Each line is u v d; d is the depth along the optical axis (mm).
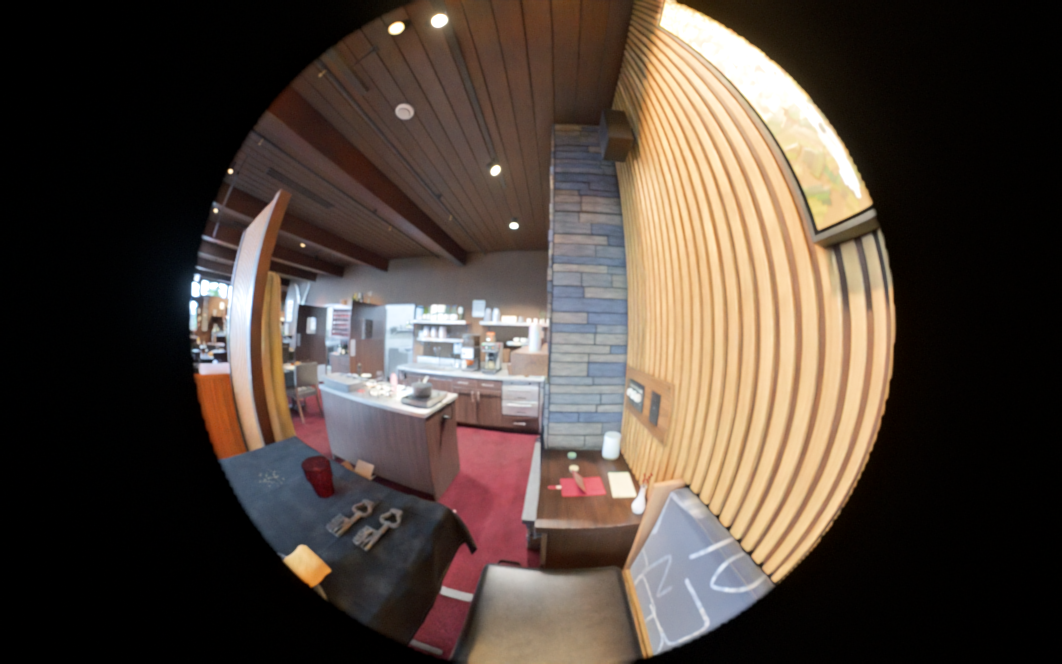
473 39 443
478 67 644
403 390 1875
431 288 3777
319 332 3825
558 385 1044
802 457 132
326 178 1206
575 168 1100
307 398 2621
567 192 1102
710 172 342
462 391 3015
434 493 1363
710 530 231
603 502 601
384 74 492
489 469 1991
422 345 3727
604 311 1053
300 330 3235
